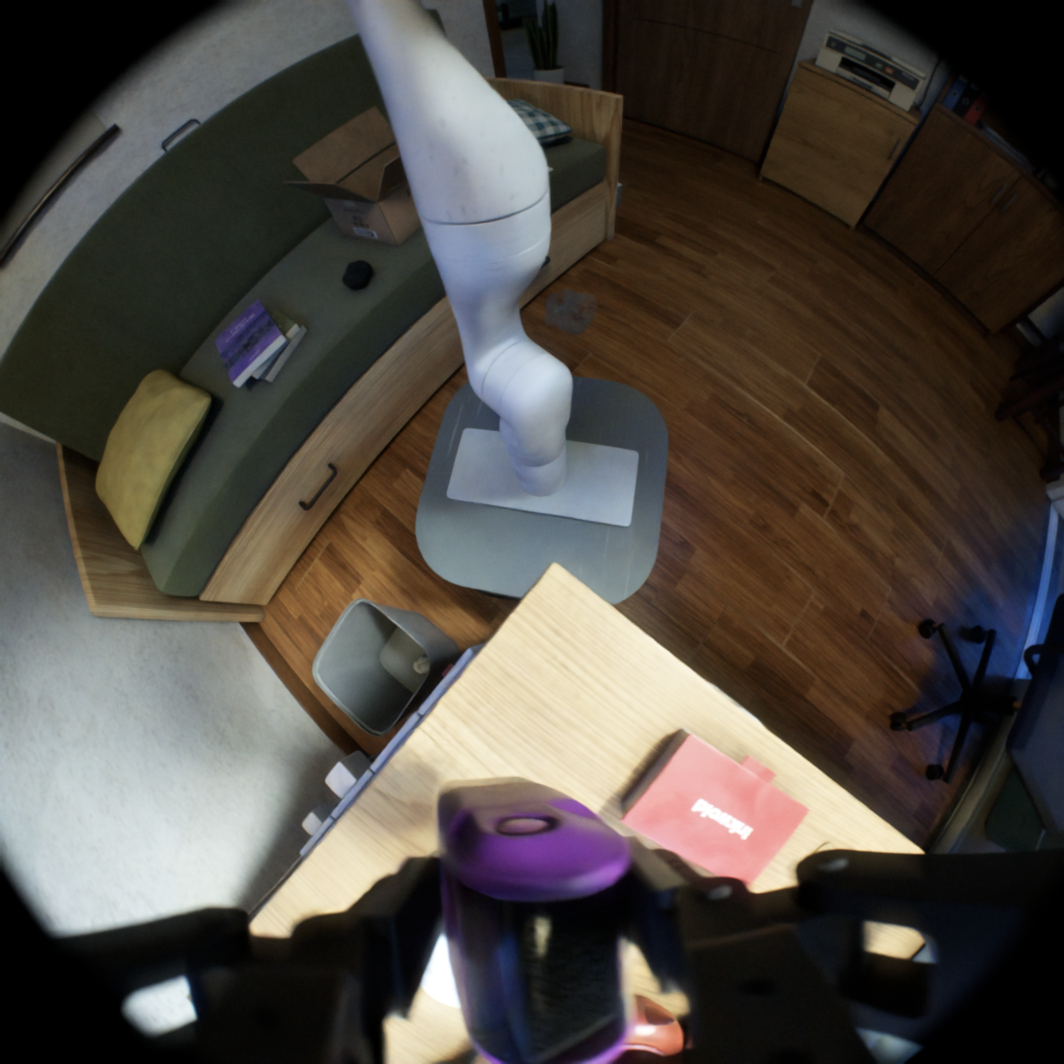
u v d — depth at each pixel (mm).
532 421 392
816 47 602
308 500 894
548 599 203
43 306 339
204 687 629
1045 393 650
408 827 183
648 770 181
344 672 779
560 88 670
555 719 191
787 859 160
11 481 390
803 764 172
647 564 647
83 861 177
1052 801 277
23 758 188
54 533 469
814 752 803
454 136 124
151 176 377
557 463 556
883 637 841
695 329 1070
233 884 337
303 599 999
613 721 188
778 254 1127
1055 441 707
